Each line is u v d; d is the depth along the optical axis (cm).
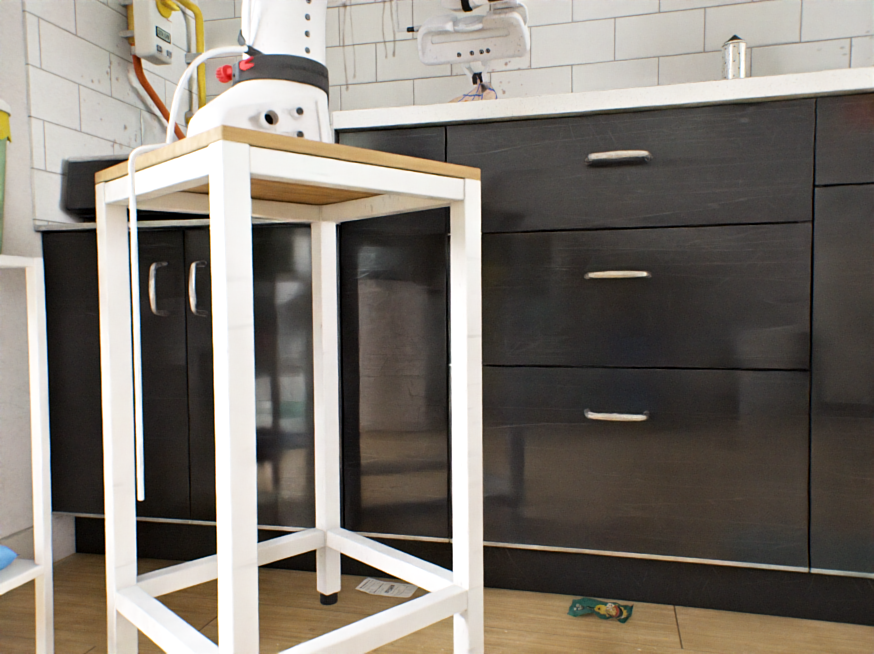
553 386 121.4
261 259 133.5
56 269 144.4
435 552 134.7
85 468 145.0
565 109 116.9
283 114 91.5
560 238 120.0
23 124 141.1
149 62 176.6
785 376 112.6
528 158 120.7
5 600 130.6
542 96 117.7
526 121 120.5
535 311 121.6
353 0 186.1
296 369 132.8
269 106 90.4
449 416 126.1
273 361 133.9
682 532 117.5
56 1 148.2
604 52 171.6
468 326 97.3
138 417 84.5
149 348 140.2
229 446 73.9
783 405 112.9
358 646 86.2
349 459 131.1
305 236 131.1
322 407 123.5
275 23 92.7
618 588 126.8
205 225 134.2
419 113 122.8
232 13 194.5
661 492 118.0
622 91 114.6
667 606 124.4
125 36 163.4
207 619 121.0
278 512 135.1
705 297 114.9
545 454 122.3
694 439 116.3
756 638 113.0
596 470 120.3
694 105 114.1
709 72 166.2
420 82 182.8
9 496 138.0
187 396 138.8
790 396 112.6
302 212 119.4
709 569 123.0
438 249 125.2
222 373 74.2
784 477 113.4
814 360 111.5
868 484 110.6
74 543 154.2
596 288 118.9
